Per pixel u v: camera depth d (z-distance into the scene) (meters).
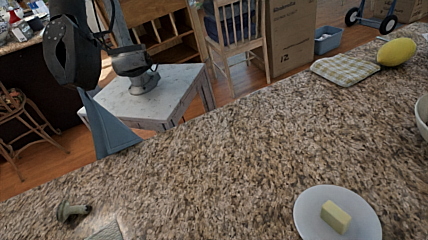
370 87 0.503
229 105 0.564
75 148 2.072
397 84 0.492
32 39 1.653
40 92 2.066
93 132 0.492
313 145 0.420
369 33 2.478
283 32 2.000
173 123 0.687
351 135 0.418
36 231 0.409
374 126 0.422
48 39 0.417
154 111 0.691
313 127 0.452
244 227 0.337
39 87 2.041
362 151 0.389
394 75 0.516
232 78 2.393
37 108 2.038
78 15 0.448
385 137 0.400
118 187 0.445
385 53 0.518
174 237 0.348
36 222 0.424
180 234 0.349
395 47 0.507
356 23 2.717
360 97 0.487
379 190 0.335
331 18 2.972
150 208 0.394
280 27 1.961
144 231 0.365
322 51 2.340
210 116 0.547
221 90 2.268
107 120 0.476
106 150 0.523
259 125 0.489
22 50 1.854
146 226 0.371
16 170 1.839
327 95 0.514
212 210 0.367
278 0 1.823
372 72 0.527
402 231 0.291
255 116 0.513
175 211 0.380
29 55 1.889
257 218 0.342
